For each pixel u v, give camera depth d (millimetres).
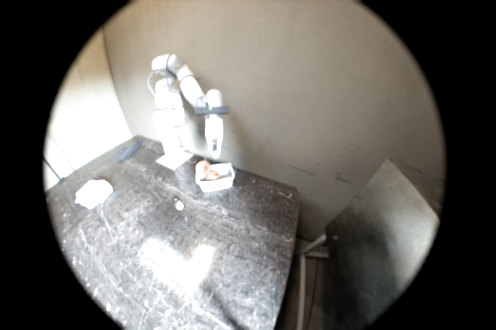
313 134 584
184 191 574
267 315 237
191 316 218
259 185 646
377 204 351
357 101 411
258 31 402
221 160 972
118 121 1233
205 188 574
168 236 397
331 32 305
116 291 210
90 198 404
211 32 460
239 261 361
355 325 202
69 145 748
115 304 180
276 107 585
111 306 171
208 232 432
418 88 243
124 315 168
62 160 700
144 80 803
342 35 294
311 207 871
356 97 404
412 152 374
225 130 792
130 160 725
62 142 669
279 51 428
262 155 789
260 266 351
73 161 820
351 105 432
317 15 285
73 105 679
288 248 401
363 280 283
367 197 412
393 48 225
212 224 459
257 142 749
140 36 564
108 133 1156
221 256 369
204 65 583
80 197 386
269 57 459
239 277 321
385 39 223
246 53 480
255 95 590
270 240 425
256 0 316
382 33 216
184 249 371
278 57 446
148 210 466
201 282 298
